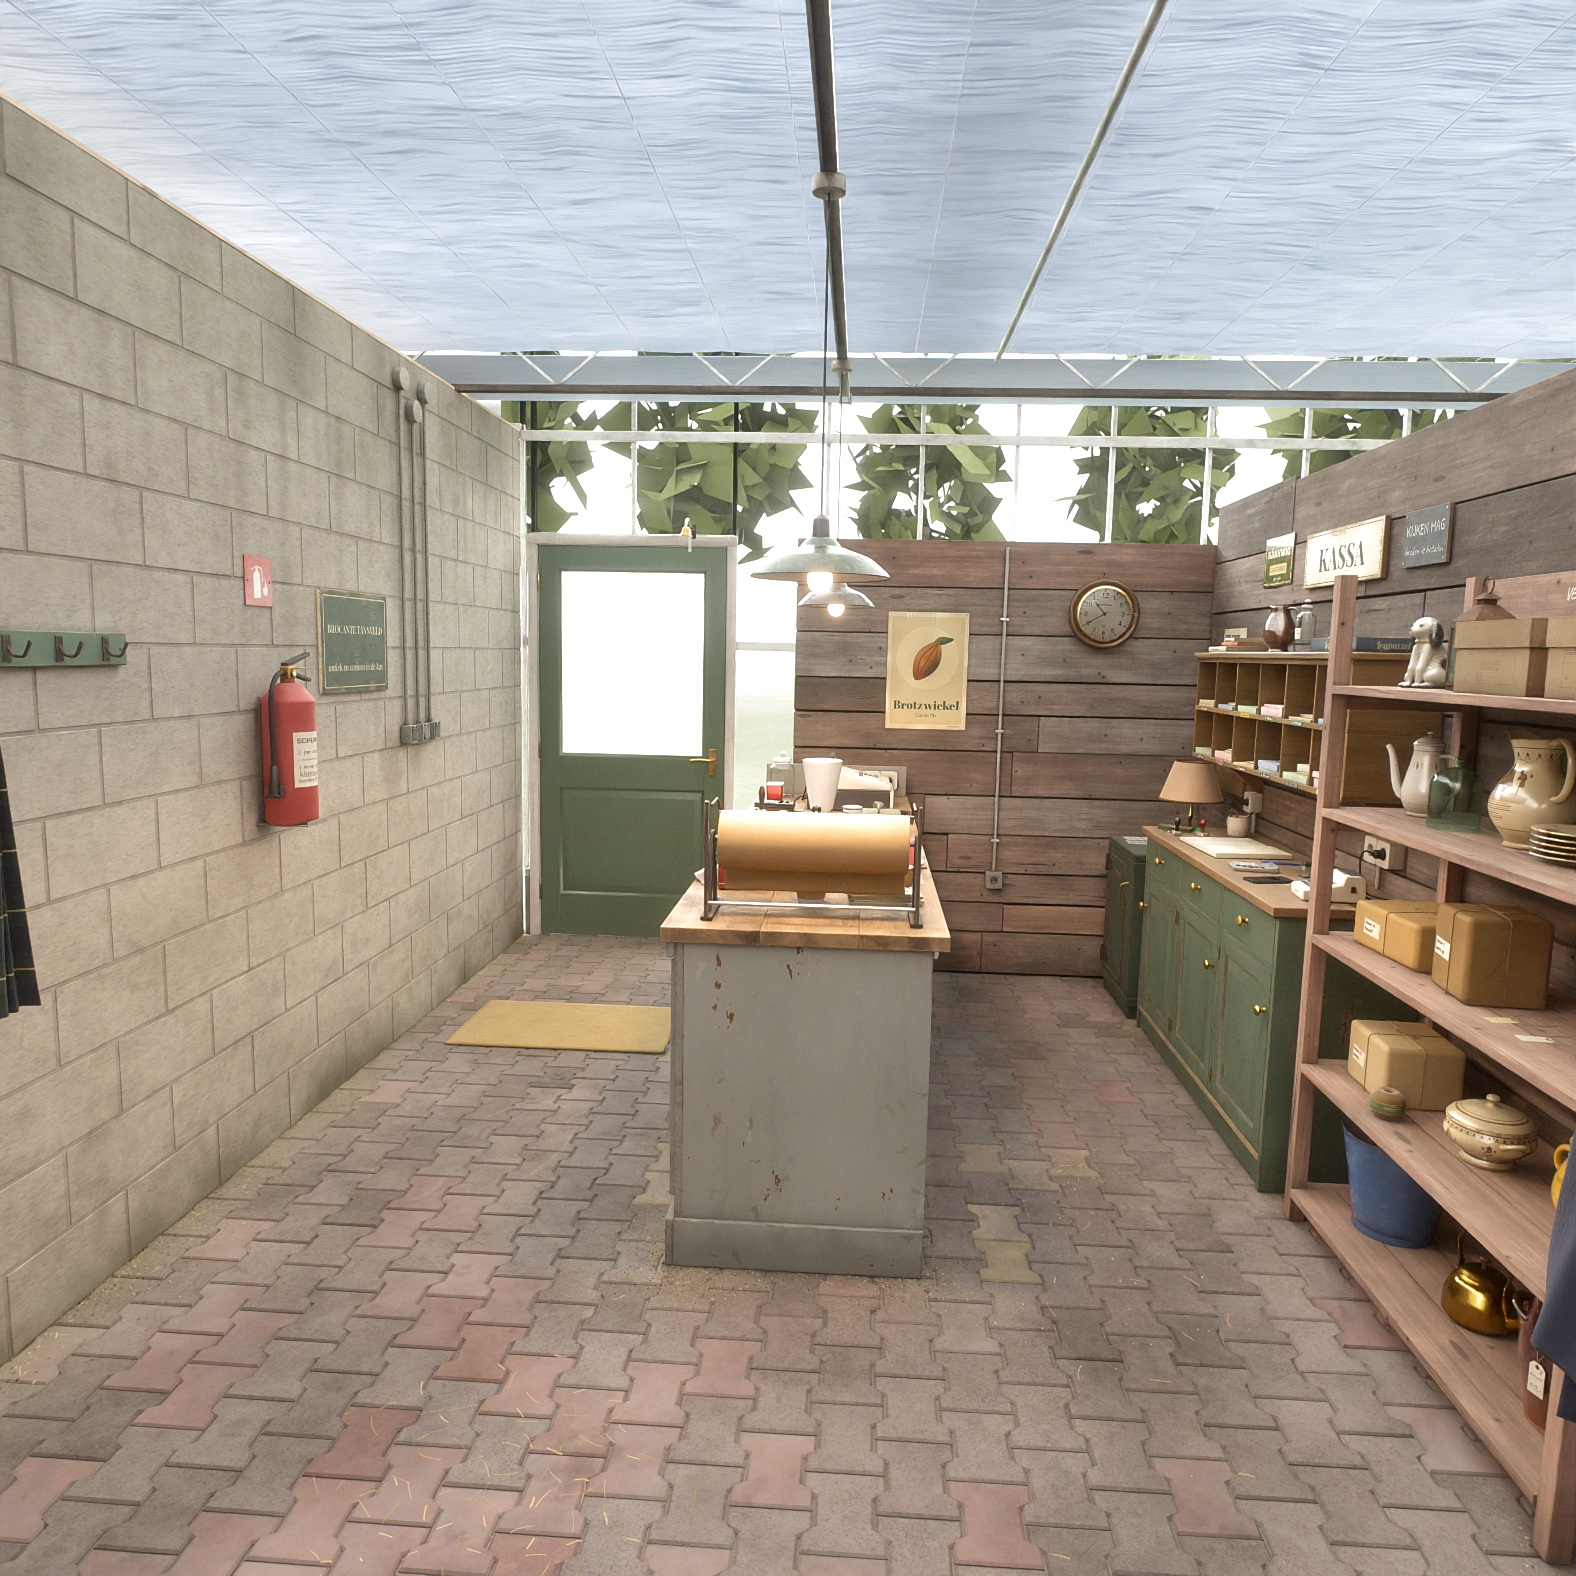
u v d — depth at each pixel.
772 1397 2.353
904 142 2.769
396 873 4.386
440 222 3.351
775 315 4.211
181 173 3.035
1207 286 3.779
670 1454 2.179
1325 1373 2.478
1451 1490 2.123
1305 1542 1.991
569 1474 2.119
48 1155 2.516
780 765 5.329
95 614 2.621
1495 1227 2.199
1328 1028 3.235
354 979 4.042
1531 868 2.155
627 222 3.320
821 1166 2.804
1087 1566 1.930
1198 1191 3.308
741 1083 2.790
